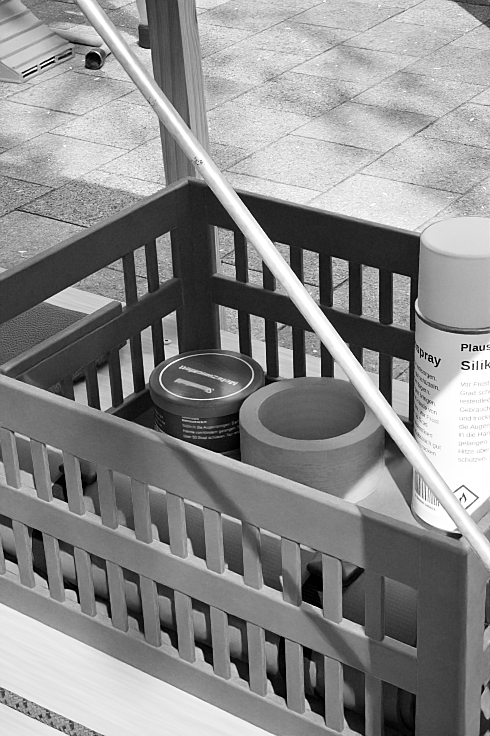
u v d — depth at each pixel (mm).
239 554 838
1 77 2431
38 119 2266
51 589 895
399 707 775
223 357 1096
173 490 783
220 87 2361
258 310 1101
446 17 2651
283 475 988
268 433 995
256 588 778
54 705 850
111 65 2487
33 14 2783
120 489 897
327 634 757
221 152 2109
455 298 883
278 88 2345
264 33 2612
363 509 711
